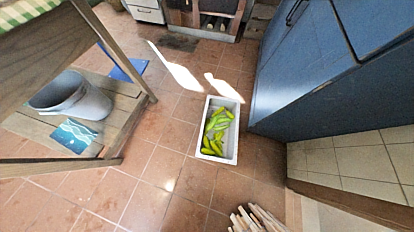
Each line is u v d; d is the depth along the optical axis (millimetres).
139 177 744
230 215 655
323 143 579
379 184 368
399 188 331
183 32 1456
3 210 672
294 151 742
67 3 332
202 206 674
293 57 508
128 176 747
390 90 273
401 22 197
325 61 328
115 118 718
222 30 1331
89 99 572
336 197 457
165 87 1080
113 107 765
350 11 298
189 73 1159
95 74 891
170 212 663
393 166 354
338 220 642
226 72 1162
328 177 513
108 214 660
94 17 398
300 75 425
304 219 645
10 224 644
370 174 394
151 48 1345
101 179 740
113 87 831
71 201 689
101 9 1792
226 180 733
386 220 332
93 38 418
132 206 676
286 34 643
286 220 643
